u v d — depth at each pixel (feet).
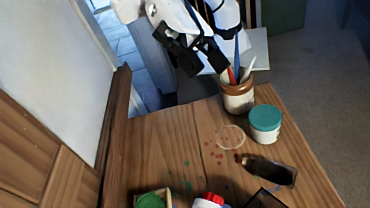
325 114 4.957
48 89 1.288
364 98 4.968
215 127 1.839
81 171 1.184
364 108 4.802
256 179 1.457
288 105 5.398
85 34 1.926
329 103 5.124
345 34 6.605
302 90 5.596
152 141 1.916
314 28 7.204
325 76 5.706
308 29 7.252
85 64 1.792
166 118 2.059
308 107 5.204
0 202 0.760
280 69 6.322
